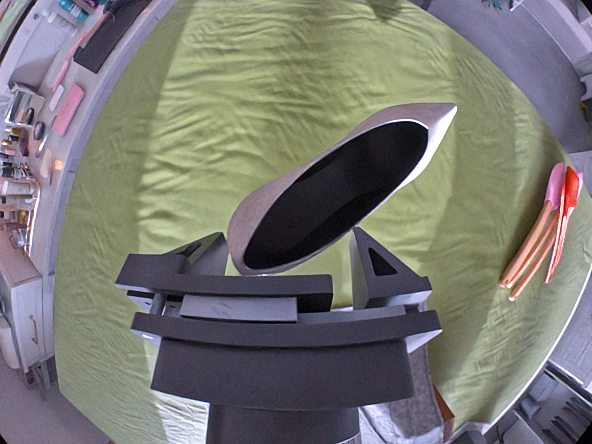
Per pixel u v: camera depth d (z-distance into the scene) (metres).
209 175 0.287
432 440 0.206
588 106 0.894
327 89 0.270
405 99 0.264
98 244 0.307
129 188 0.296
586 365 0.311
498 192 0.264
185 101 0.281
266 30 0.266
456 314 0.282
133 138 0.289
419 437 0.206
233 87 0.276
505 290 0.274
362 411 0.282
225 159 0.284
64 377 0.362
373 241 0.114
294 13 0.261
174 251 0.100
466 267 0.276
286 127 0.277
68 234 0.312
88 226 0.306
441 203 0.272
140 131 0.288
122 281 0.072
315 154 0.278
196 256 0.094
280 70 0.271
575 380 0.407
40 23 0.278
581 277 0.256
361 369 0.052
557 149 0.244
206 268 0.101
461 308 0.281
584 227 0.248
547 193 0.238
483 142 0.260
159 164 0.290
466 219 0.271
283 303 0.068
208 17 0.268
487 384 0.289
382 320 0.059
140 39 0.453
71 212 0.308
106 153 0.294
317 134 0.275
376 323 0.058
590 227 0.245
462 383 0.291
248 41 0.269
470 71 0.251
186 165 0.288
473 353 0.286
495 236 0.270
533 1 0.827
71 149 0.448
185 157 0.287
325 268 0.288
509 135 0.254
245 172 0.284
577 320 0.484
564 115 0.965
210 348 0.059
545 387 1.016
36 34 0.293
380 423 0.255
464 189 0.268
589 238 0.247
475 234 0.272
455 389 0.293
